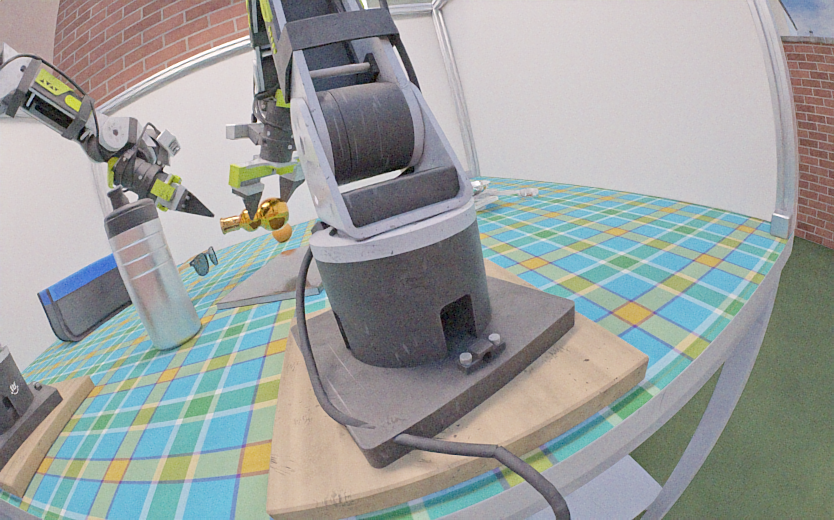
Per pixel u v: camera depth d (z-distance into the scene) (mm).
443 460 113
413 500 112
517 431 118
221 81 799
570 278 264
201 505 111
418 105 163
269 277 449
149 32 817
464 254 150
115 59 797
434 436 127
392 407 131
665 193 409
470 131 1023
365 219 142
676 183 381
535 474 87
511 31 623
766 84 167
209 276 608
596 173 559
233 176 410
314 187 171
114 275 519
